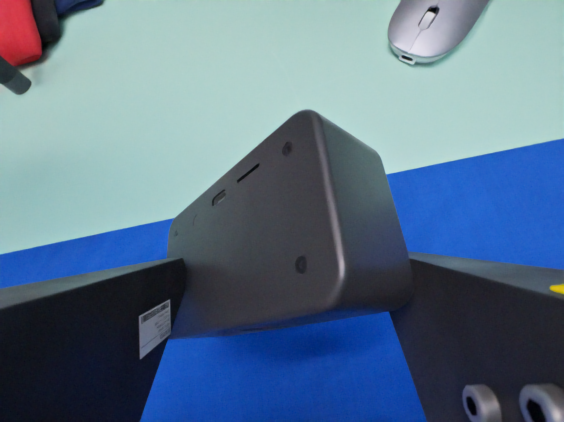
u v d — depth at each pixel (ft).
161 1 0.920
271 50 0.774
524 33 0.680
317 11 0.801
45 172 0.741
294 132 0.250
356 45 0.738
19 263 0.660
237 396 0.504
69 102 0.818
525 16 0.697
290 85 0.723
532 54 0.656
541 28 0.678
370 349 0.500
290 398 0.492
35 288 0.174
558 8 0.692
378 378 0.484
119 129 0.754
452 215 0.559
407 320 0.258
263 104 0.714
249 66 0.765
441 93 0.654
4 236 0.690
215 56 0.796
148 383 0.251
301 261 0.212
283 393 0.496
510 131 0.599
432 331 0.210
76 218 0.677
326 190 0.207
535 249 0.517
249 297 0.248
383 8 0.771
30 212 0.703
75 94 0.826
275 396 0.496
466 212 0.557
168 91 0.775
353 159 0.248
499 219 0.544
